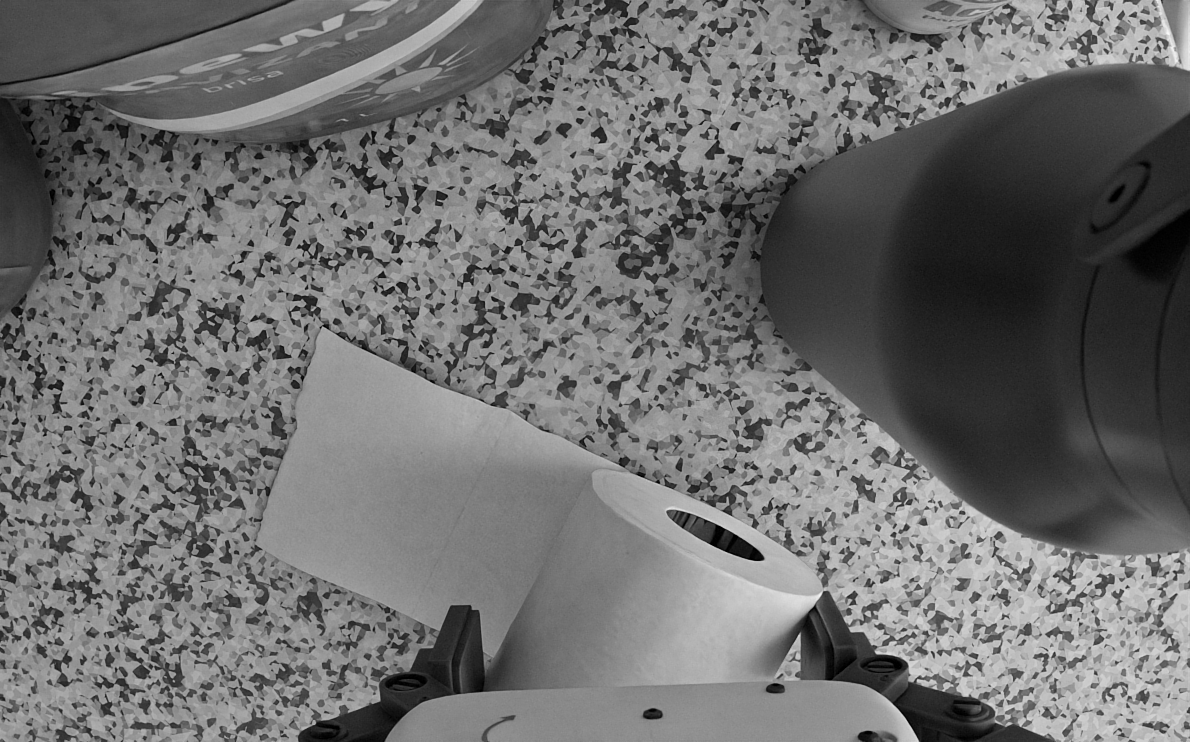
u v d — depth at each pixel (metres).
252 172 0.313
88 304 0.320
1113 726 0.328
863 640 0.271
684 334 0.315
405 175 0.311
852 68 0.302
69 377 0.323
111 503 0.329
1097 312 0.111
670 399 0.318
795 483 0.320
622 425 0.319
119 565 0.332
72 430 0.326
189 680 0.336
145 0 0.138
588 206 0.311
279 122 0.257
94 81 0.168
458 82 0.277
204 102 0.228
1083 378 0.115
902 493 0.319
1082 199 0.124
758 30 0.302
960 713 0.226
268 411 0.323
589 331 0.316
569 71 0.305
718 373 0.316
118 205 0.315
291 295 0.317
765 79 0.303
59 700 0.339
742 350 0.315
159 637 0.335
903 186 0.160
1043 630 0.324
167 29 0.150
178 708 0.338
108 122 0.312
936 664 0.326
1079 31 0.298
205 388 0.322
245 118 0.245
